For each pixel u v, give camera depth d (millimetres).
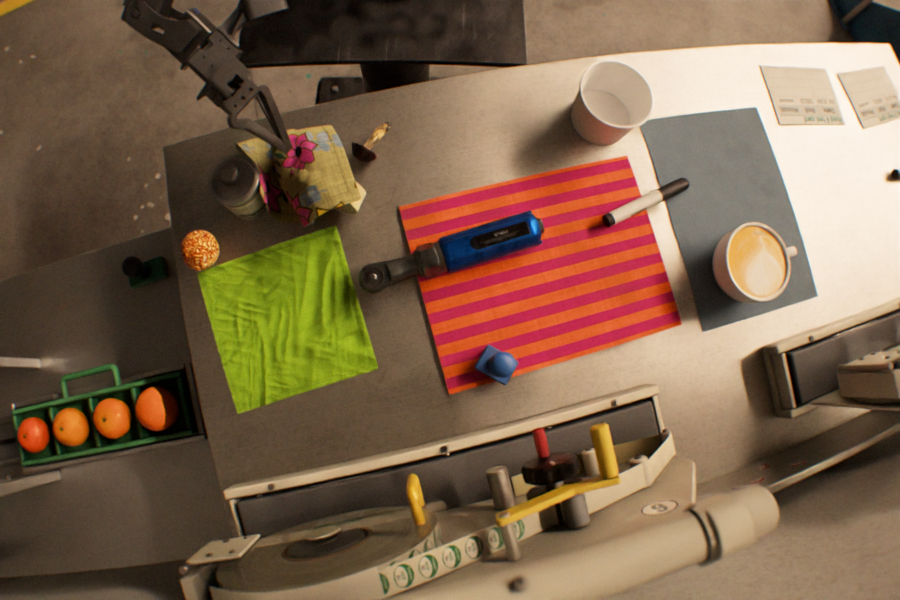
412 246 615
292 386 591
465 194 627
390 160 631
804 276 647
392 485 544
